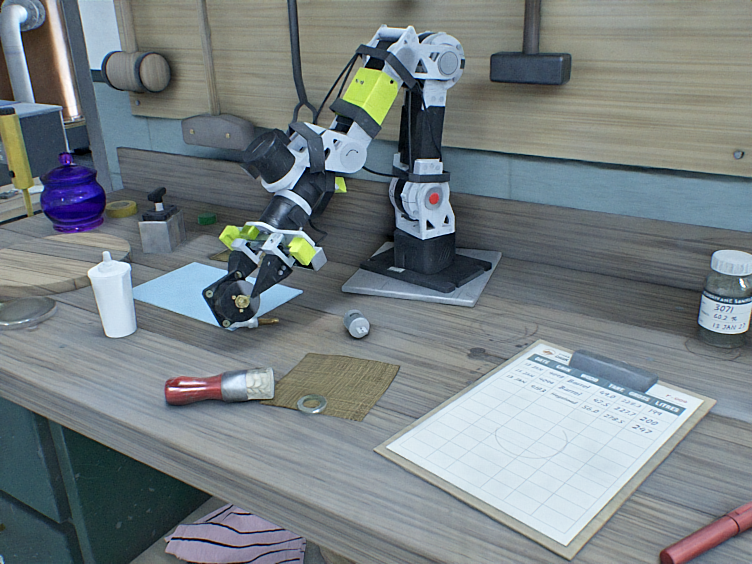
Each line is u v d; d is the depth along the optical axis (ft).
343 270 3.973
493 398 2.699
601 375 2.809
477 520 2.129
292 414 2.681
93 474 3.477
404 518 2.148
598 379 2.795
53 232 4.774
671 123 3.361
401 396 2.770
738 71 3.138
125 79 4.889
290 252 3.042
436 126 3.486
